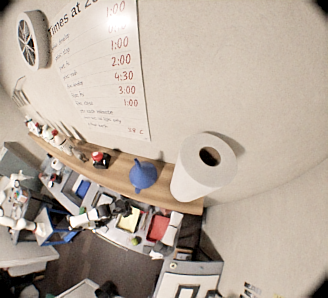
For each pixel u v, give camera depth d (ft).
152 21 0.255
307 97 0.189
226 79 0.405
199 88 0.498
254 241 1.120
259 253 0.801
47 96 0.781
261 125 0.519
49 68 0.446
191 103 0.590
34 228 1.192
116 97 0.668
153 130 0.890
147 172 1.062
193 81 0.476
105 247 3.270
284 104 0.328
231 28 0.197
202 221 4.349
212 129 0.705
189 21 0.231
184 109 0.640
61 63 0.422
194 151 0.521
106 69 0.489
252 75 0.326
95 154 1.100
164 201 1.005
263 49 0.199
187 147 0.540
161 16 0.230
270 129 0.504
